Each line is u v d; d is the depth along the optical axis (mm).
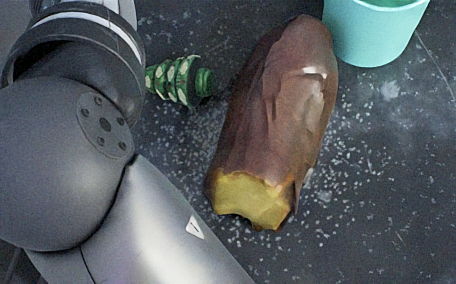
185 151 718
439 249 697
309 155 684
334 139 723
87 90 424
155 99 730
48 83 419
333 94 700
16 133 400
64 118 405
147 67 739
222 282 435
